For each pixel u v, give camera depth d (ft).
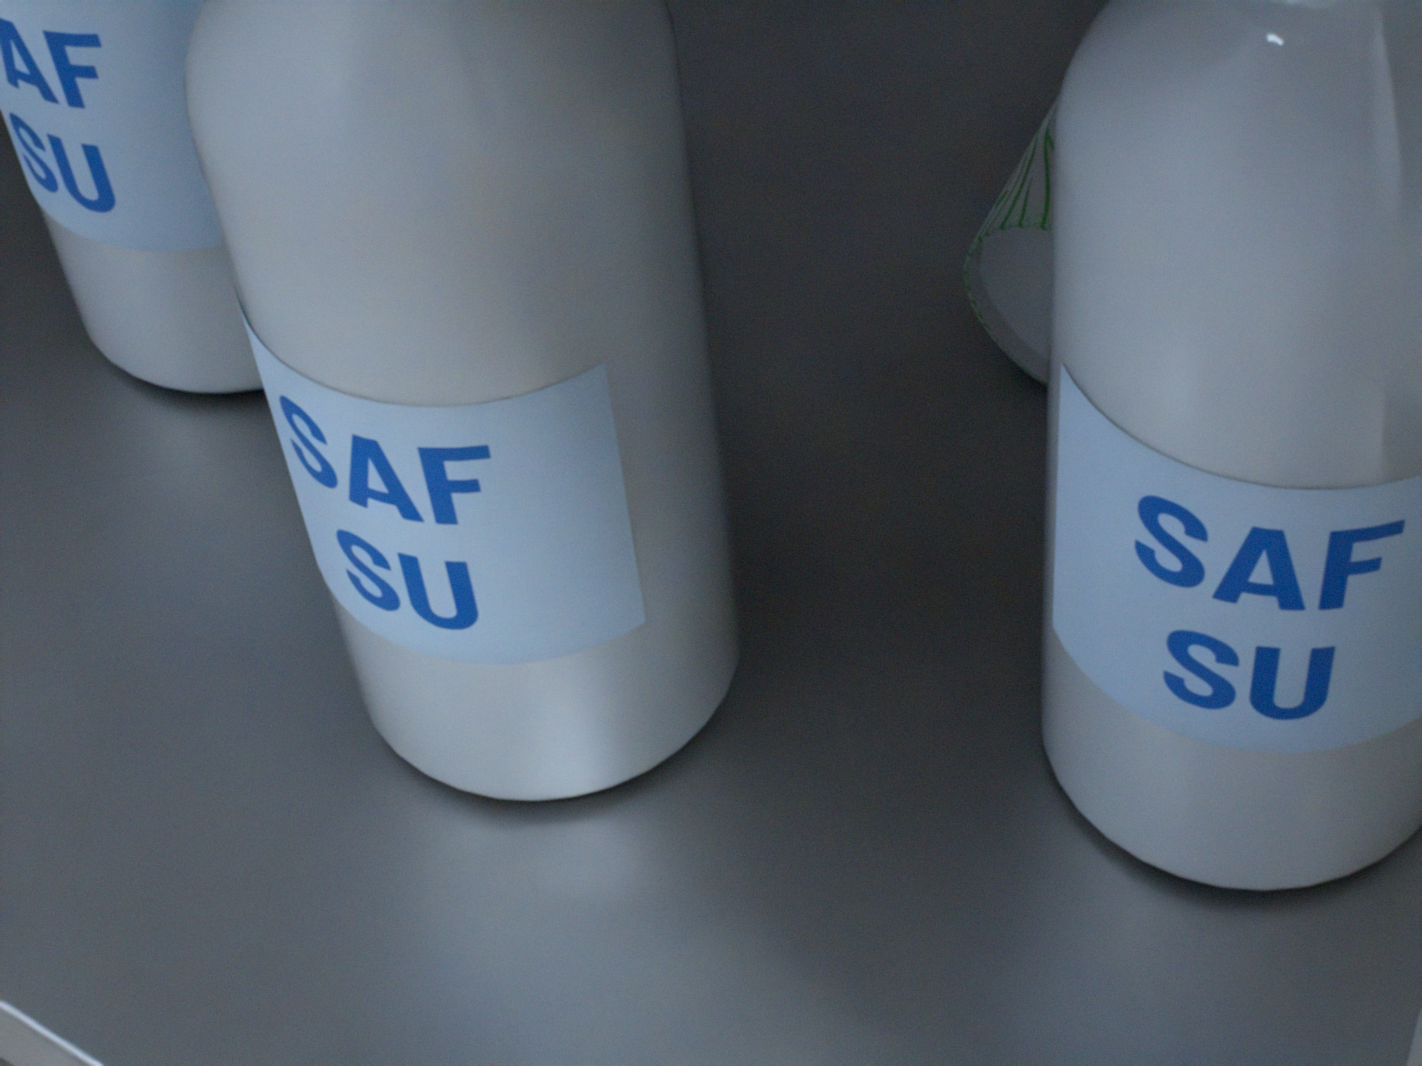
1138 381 1.187
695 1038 1.422
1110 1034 1.404
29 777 1.578
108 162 1.615
